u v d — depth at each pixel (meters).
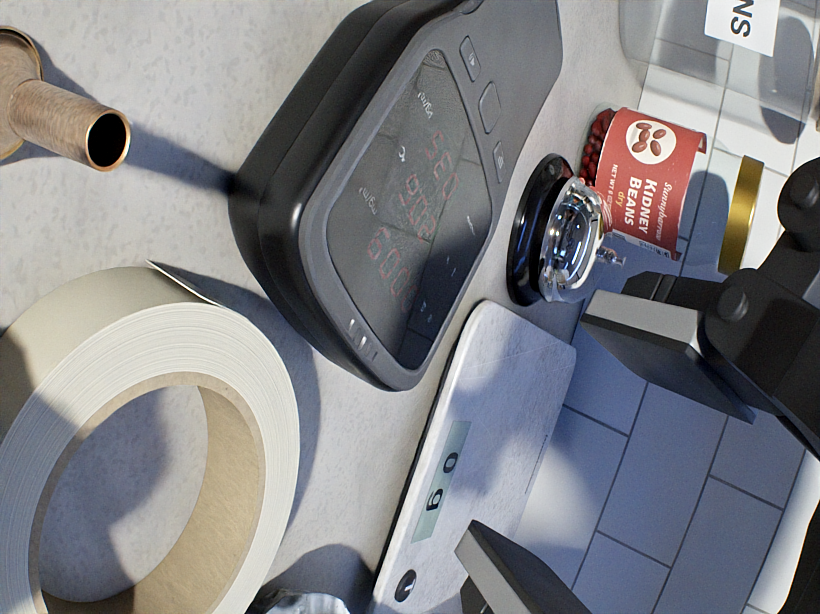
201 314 0.138
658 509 0.467
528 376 0.384
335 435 0.249
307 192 0.150
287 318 0.190
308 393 0.226
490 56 0.198
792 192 0.077
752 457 0.434
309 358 0.220
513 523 0.469
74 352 0.109
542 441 0.465
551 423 0.472
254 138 0.168
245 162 0.161
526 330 0.355
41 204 0.116
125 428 0.155
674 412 0.470
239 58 0.153
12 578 0.103
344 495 0.269
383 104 0.159
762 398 0.084
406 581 0.308
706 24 0.360
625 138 0.379
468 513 0.366
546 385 0.426
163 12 0.128
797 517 0.409
